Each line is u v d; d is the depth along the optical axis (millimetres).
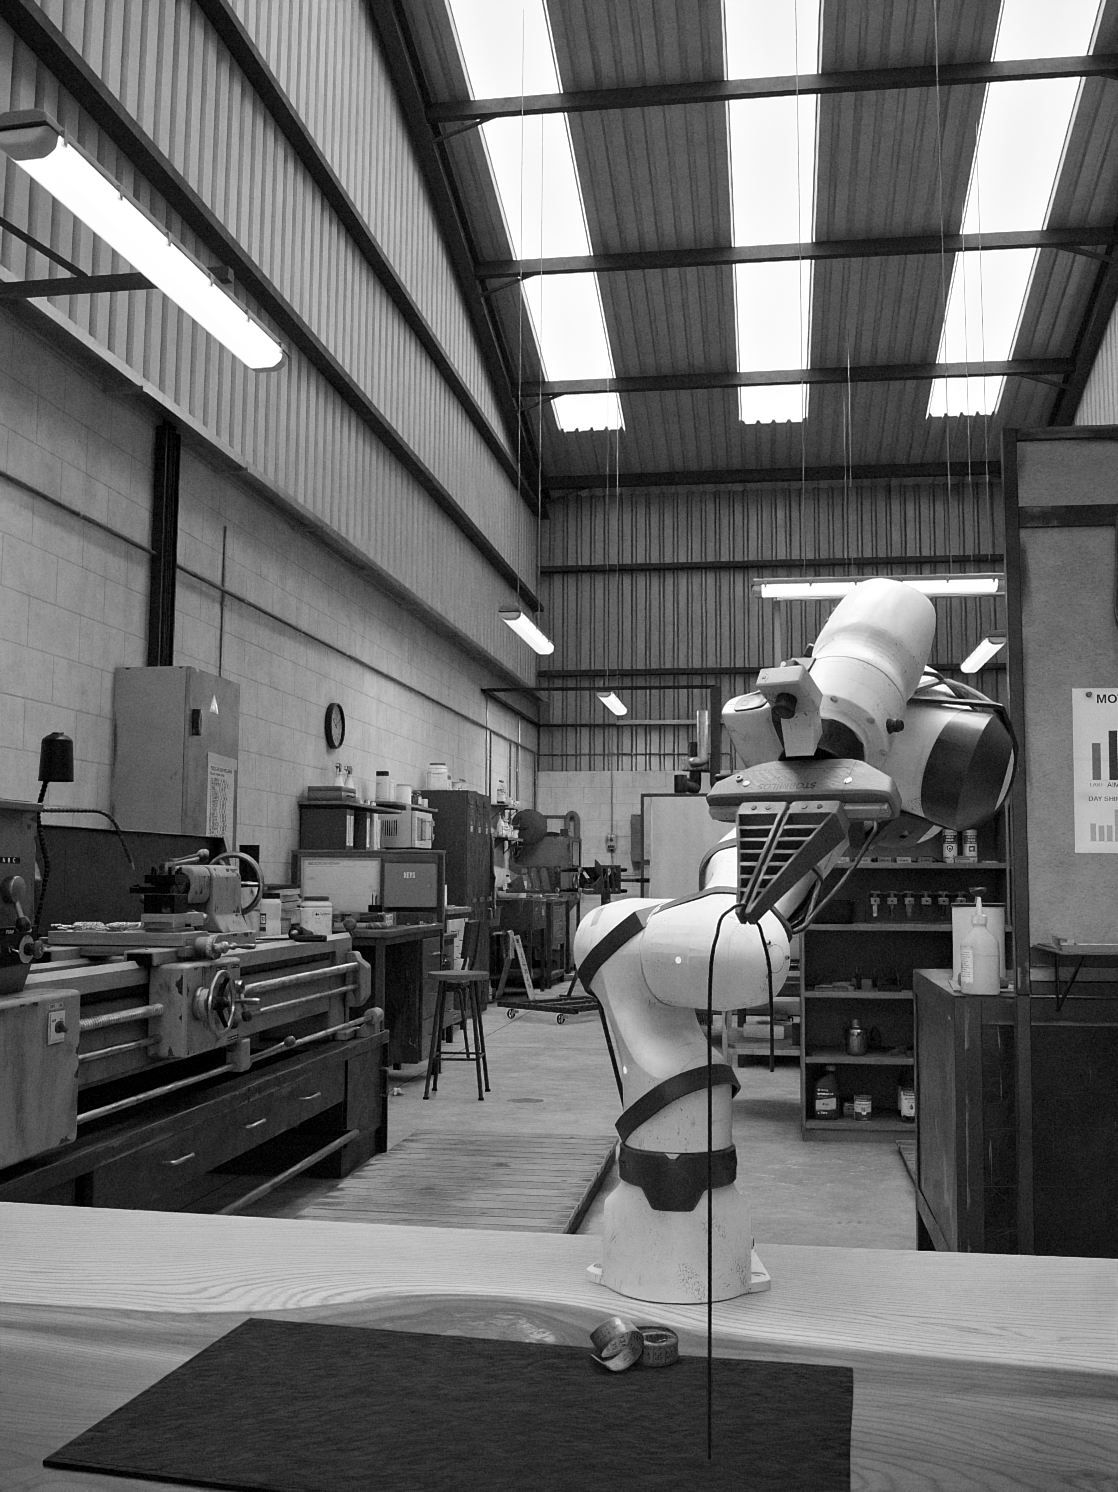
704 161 11579
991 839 6248
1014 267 12716
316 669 8601
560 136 11383
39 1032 2953
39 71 5400
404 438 10849
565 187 11949
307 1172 5103
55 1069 3018
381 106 10234
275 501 7810
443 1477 917
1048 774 2458
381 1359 1143
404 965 7393
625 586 16831
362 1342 1184
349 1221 4095
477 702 13369
